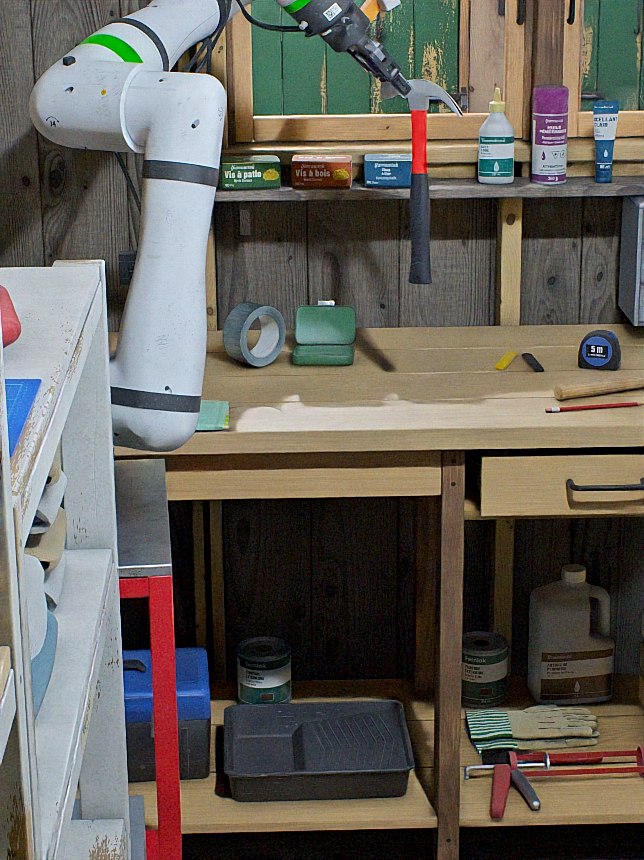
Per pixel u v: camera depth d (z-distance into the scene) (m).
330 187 3.443
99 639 2.240
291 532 3.840
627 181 3.491
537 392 3.198
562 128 3.444
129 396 2.545
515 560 3.874
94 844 2.518
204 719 3.373
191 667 3.446
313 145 3.548
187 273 2.547
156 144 2.537
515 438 3.020
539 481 3.061
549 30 3.468
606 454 3.053
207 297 3.602
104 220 3.630
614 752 3.430
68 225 3.631
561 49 3.526
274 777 3.310
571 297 3.707
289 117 3.569
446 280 3.688
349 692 3.754
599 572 3.888
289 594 3.881
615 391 3.183
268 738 3.560
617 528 3.860
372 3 2.931
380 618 3.904
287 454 3.053
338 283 3.683
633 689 3.756
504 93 3.576
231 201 3.627
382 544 3.854
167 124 2.527
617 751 3.429
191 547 3.843
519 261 3.599
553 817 3.279
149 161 2.546
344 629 3.909
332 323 3.438
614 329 3.597
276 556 3.855
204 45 2.906
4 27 3.513
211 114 2.537
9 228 3.629
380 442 3.015
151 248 2.545
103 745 2.549
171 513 3.819
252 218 3.638
